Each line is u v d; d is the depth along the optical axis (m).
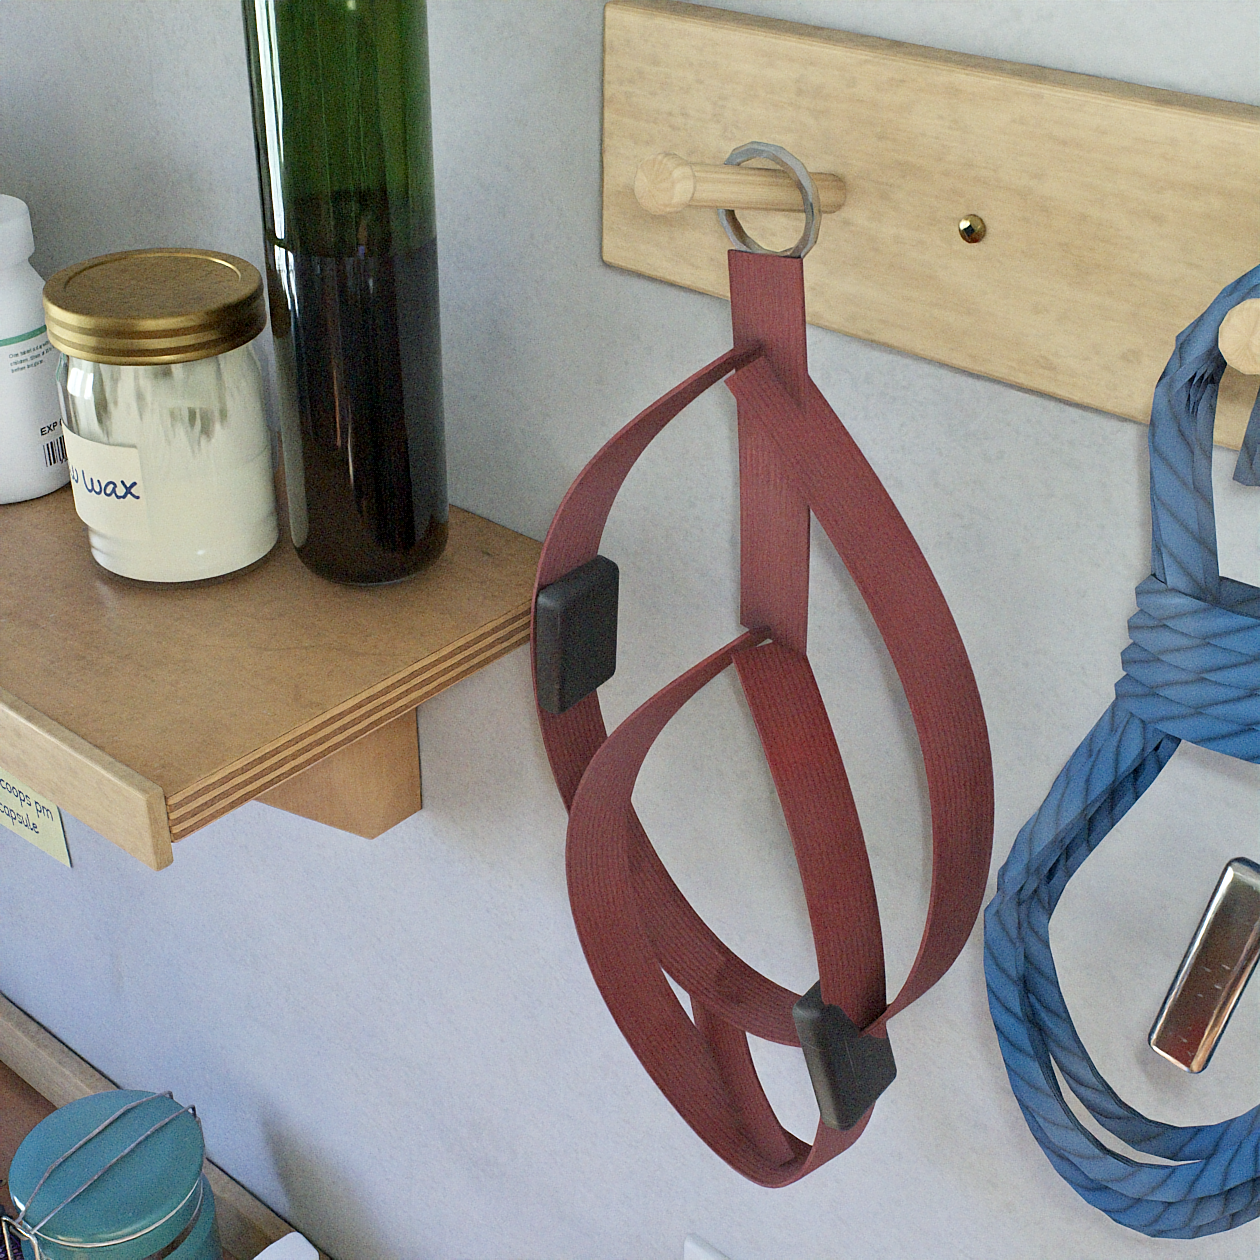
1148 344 0.436
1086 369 0.450
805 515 0.494
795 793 0.523
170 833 0.511
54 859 1.051
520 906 0.747
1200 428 0.412
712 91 0.493
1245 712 0.402
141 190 0.725
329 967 0.879
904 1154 0.646
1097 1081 0.488
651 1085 0.735
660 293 0.561
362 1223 0.968
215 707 0.544
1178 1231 0.493
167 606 0.598
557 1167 0.810
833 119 0.471
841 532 0.472
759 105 0.485
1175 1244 0.575
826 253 0.489
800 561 0.505
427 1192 0.904
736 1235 0.737
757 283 0.469
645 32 0.500
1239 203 0.408
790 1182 0.595
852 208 0.478
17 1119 1.160
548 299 0.595
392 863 0.801
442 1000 0.819
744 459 0.500
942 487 0.518
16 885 1.105
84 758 0.513
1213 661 0.403
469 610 0.598
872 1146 0.656
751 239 0.469
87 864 1.022
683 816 0.654
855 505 0.476
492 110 0.577
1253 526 0.458
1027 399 0.487
